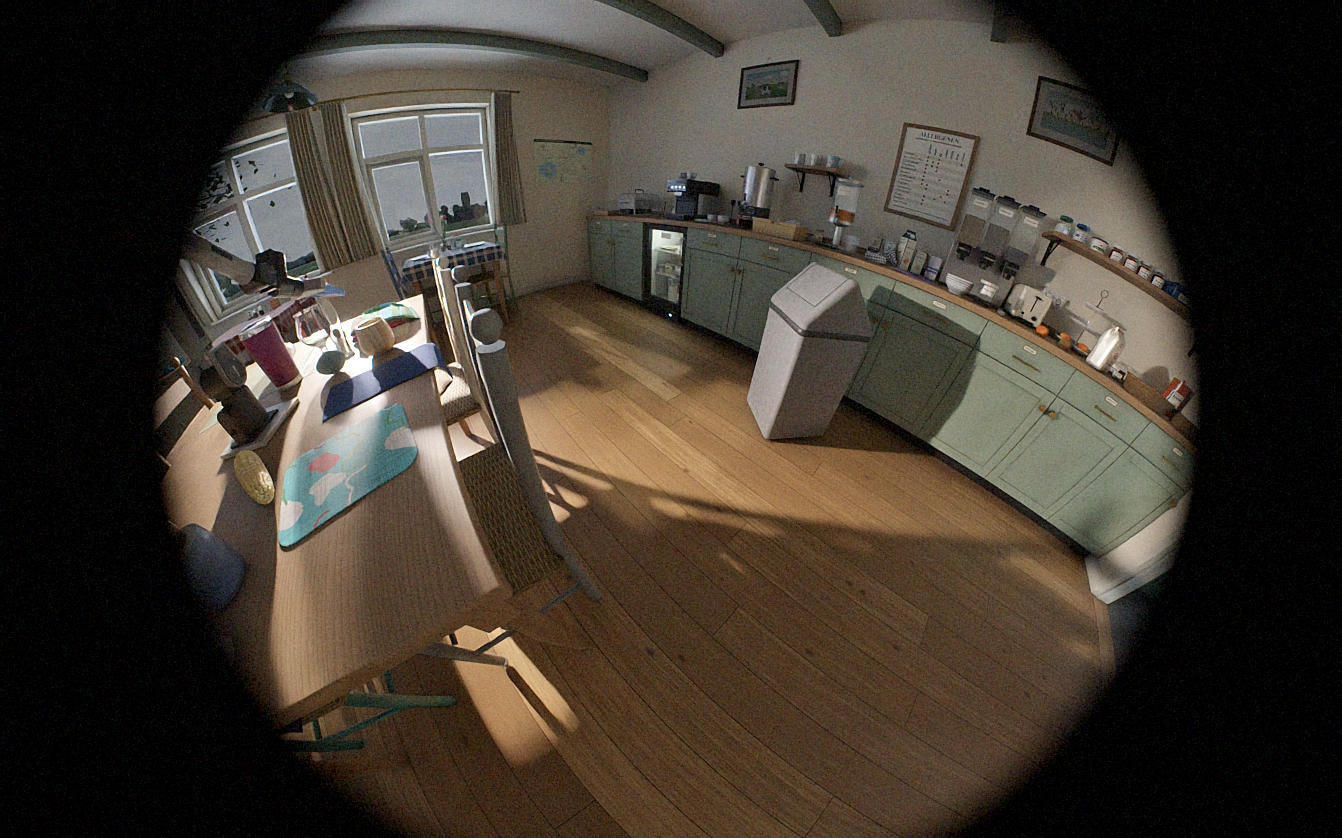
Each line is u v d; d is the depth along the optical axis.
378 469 0.262
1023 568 0.741
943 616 0.677
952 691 0.466
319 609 0.125
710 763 0.424
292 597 0.119
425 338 0.558
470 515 0.246
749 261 1.710
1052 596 0.593
